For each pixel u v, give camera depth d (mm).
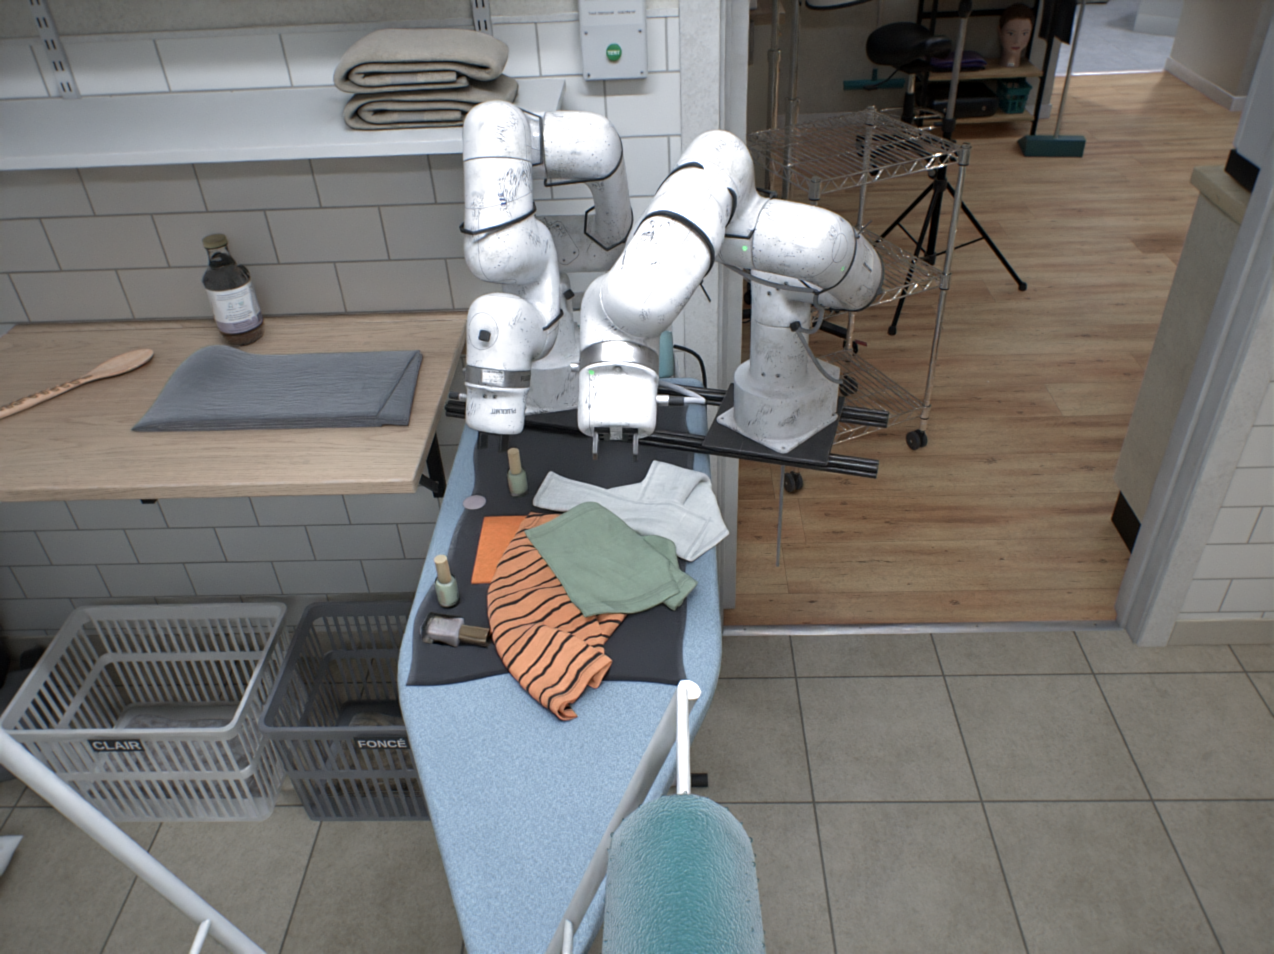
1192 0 5653
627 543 1250
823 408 1420
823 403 1414
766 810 1971
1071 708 2139
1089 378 3207
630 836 488
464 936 878
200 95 1574
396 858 1923
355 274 1778
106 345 1765
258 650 2154
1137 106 5423
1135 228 4131
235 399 1552
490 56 1347
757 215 1083
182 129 1429
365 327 1774
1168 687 2173
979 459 2881
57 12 1532
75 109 1542
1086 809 1939
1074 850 1870
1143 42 6482
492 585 1221
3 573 2238
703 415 1531
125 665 2192
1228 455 1950
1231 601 2191
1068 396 3127
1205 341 1938
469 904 896
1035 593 2427
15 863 1953
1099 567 2490
